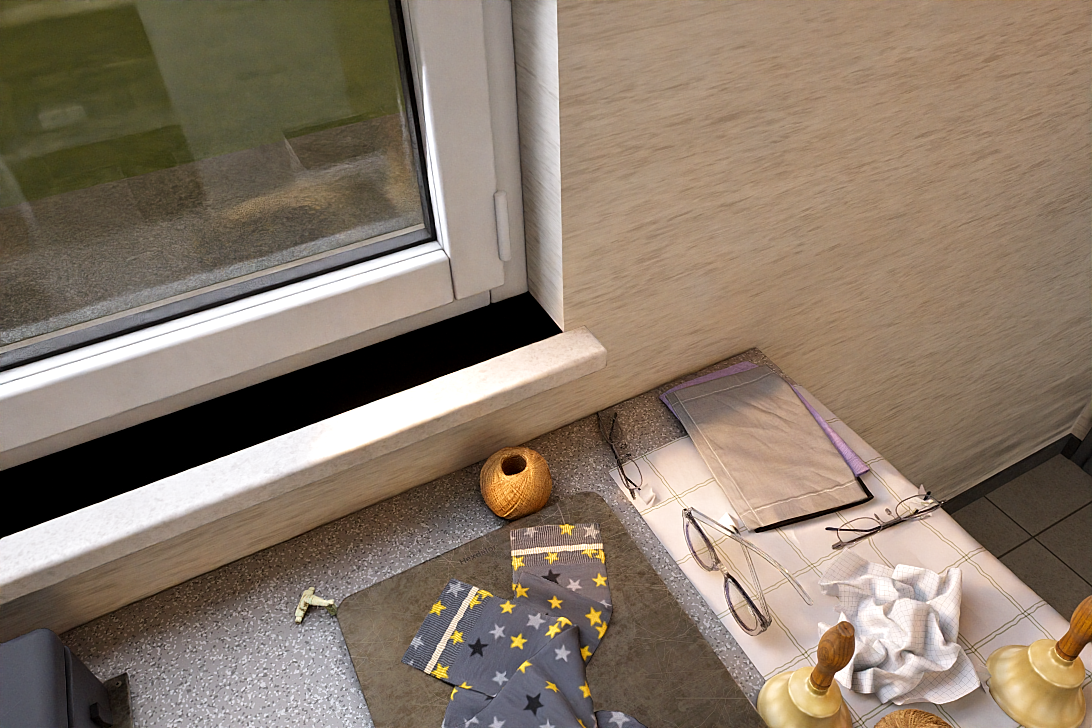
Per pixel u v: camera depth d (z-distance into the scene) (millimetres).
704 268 909
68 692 632
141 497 705
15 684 600
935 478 1727
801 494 846
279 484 725
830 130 869
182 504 697
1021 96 1005
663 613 734
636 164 764
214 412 783
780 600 770
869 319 1164
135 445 753
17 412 680
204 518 707
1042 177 1155
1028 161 1109
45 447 738
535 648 706
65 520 688
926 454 1612
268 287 764
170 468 730
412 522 857
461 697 672
